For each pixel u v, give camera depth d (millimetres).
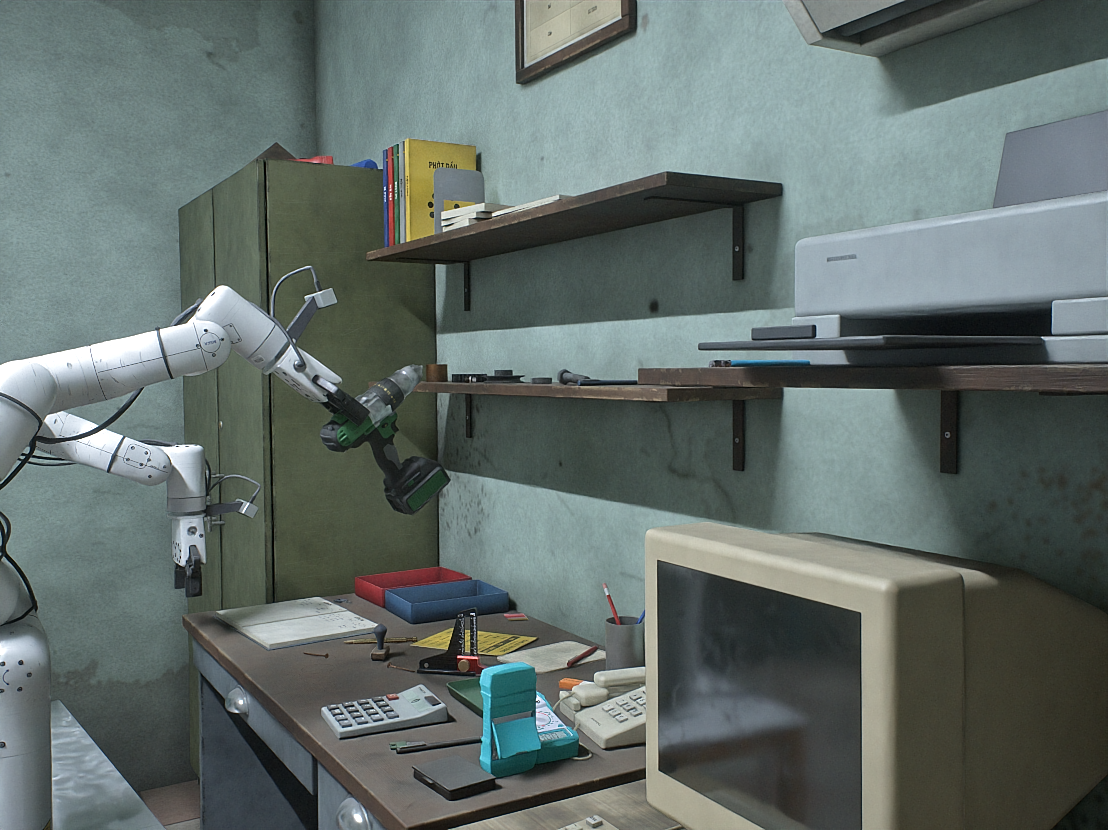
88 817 1640
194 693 3249
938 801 922
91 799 1708
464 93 2552
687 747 1128
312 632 2170
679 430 1859
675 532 1154
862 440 1496
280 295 2522
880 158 1454
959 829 937
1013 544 1294
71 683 3185
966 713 976
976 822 987
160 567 3301
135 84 3222
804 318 1199
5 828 1476
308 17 3485
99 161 3177
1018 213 964
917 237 1060
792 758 990
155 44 3247
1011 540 1297
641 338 1950
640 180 1558
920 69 1394
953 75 1350
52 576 3148
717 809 1090
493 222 1963
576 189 2129
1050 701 1039
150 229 3255
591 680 1856
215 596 2979
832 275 1160
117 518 3233
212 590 3009
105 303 3197
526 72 2247
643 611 1882
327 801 1571
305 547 2573
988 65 1307
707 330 1784
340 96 3298
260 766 2455
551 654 2013
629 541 2003
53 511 3143
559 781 1409
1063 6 1222
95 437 2022
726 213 1734
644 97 1920
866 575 917
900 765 897
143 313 3252
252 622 2253
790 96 1600
